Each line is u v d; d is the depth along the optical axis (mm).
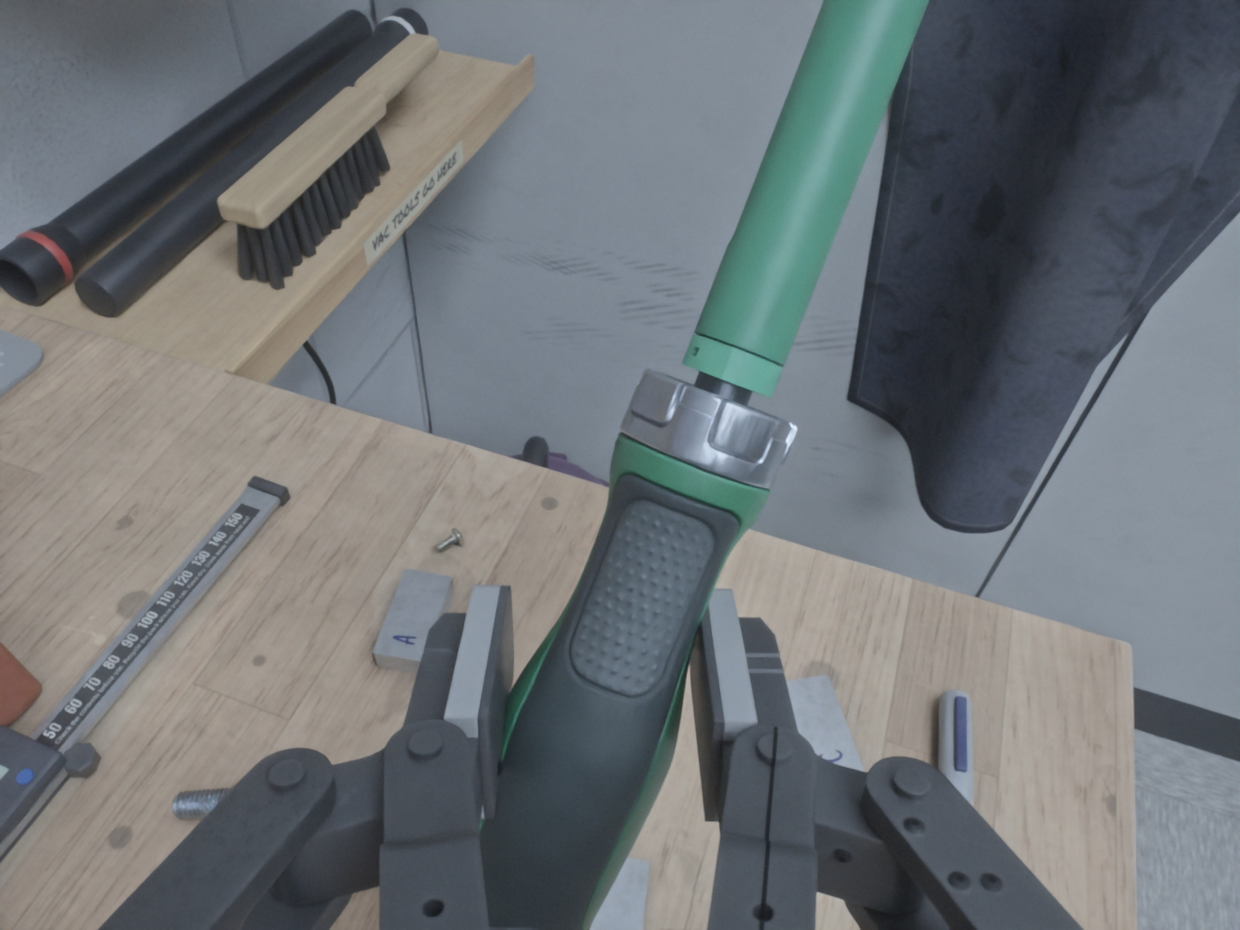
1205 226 825
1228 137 769
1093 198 701
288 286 642
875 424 1118
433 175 740
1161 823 1263
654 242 1043
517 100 856
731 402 149
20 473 418
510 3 904
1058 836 329
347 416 451
